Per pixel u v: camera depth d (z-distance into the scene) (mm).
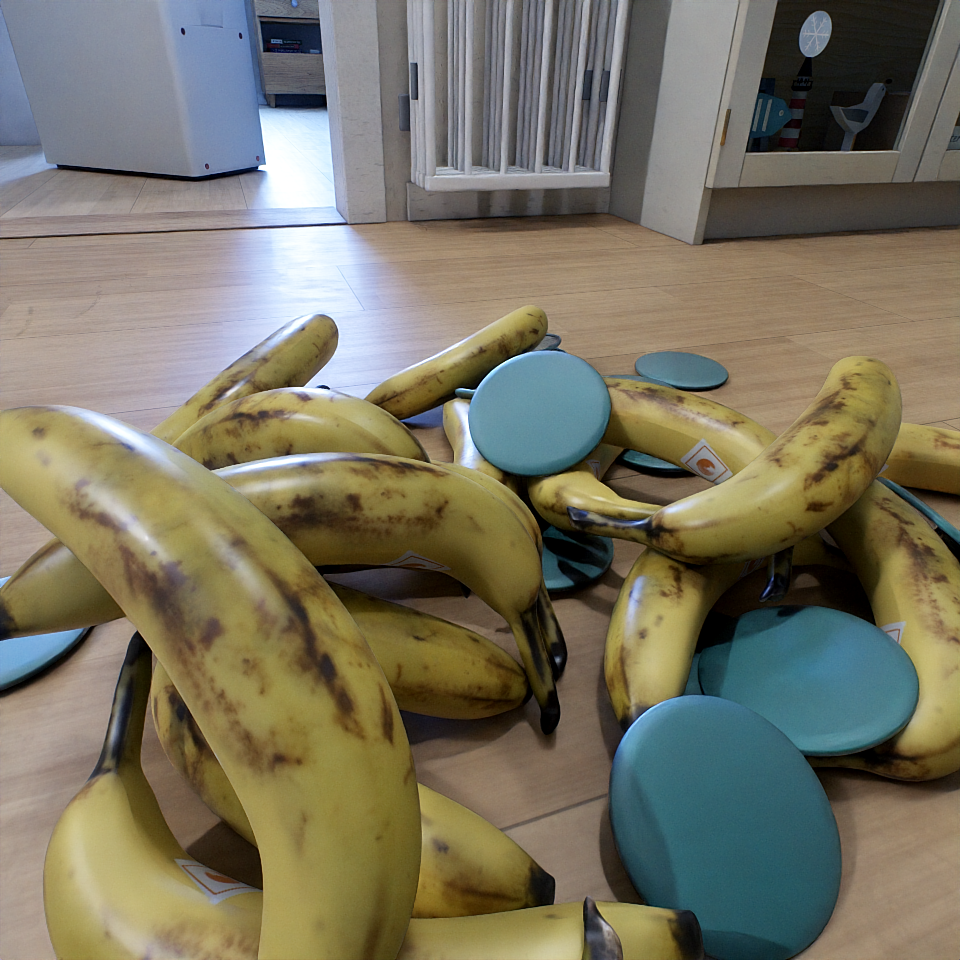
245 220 1056
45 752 245
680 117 977
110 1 1268
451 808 197
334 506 212
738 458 321
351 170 1027
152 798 196
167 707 225
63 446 164
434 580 332
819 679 249
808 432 276
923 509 309
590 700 271
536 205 1157
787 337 654
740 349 623
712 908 194
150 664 216
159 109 1344
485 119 1022
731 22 854
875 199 1103
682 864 199
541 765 245
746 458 319
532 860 194
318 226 1049
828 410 286
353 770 136
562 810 230
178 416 352
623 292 775
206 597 144
